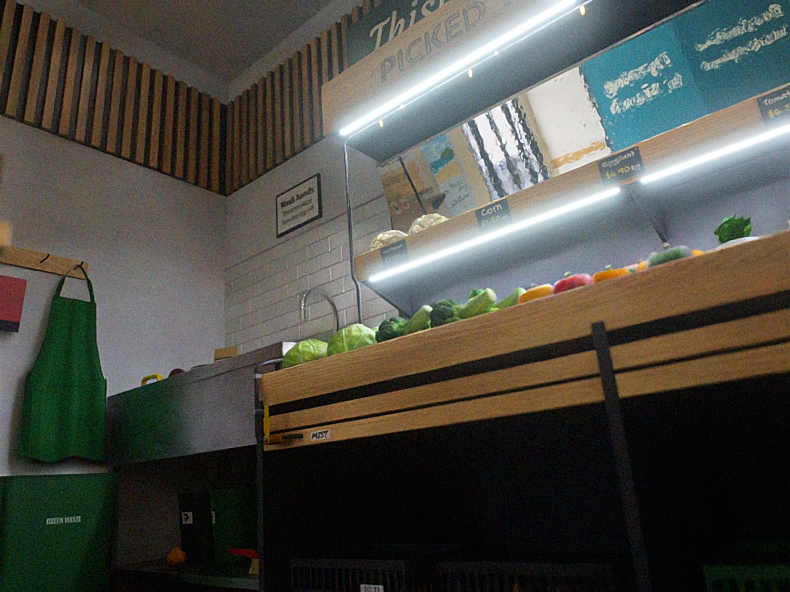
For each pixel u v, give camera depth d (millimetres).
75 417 2333
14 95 2509
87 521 2038
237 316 3048
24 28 2617
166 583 2517
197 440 2015
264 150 3159
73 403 2330
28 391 2230
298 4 3044
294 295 2779
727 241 1477
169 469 2668
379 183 2555
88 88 2801
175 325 2885
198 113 3334
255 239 3086
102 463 2442
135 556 2446
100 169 2779
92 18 2947
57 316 2388
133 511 2490
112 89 2906
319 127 2861
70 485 2022
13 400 2240
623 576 1038
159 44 3227
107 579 2046
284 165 3042
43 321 2403
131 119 2949
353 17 2853
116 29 3046
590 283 1109
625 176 1502
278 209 2978
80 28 2879
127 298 2723
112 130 2848
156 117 3073
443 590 1213
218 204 3291
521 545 1404
